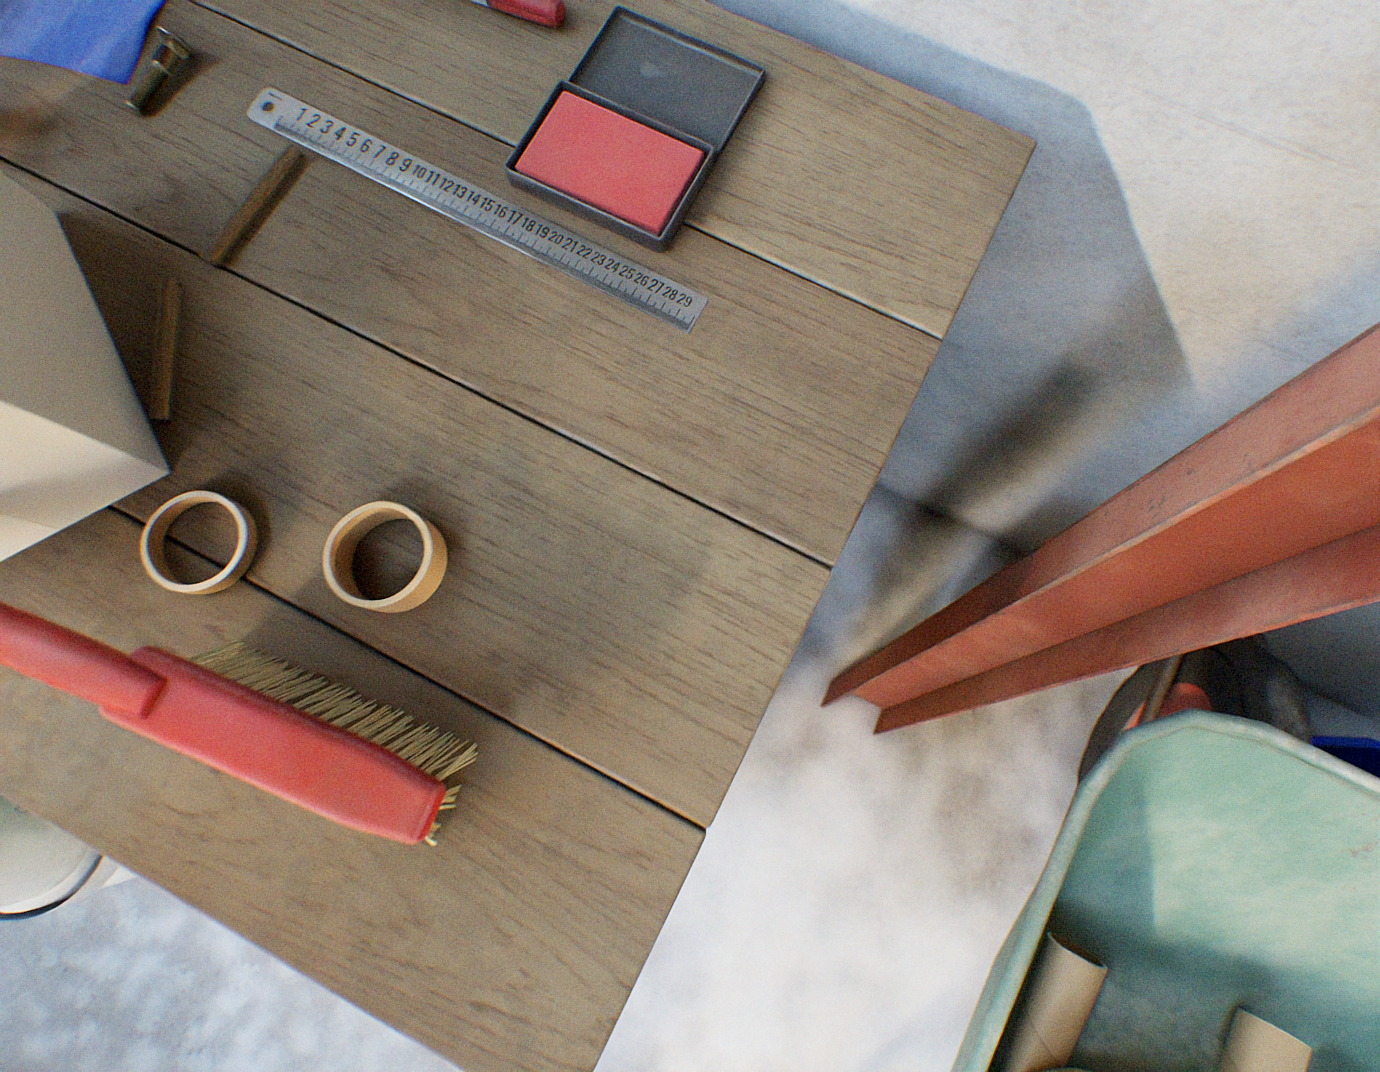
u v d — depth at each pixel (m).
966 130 0.454
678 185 0.431
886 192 0.445
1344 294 0.518
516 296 0.432
